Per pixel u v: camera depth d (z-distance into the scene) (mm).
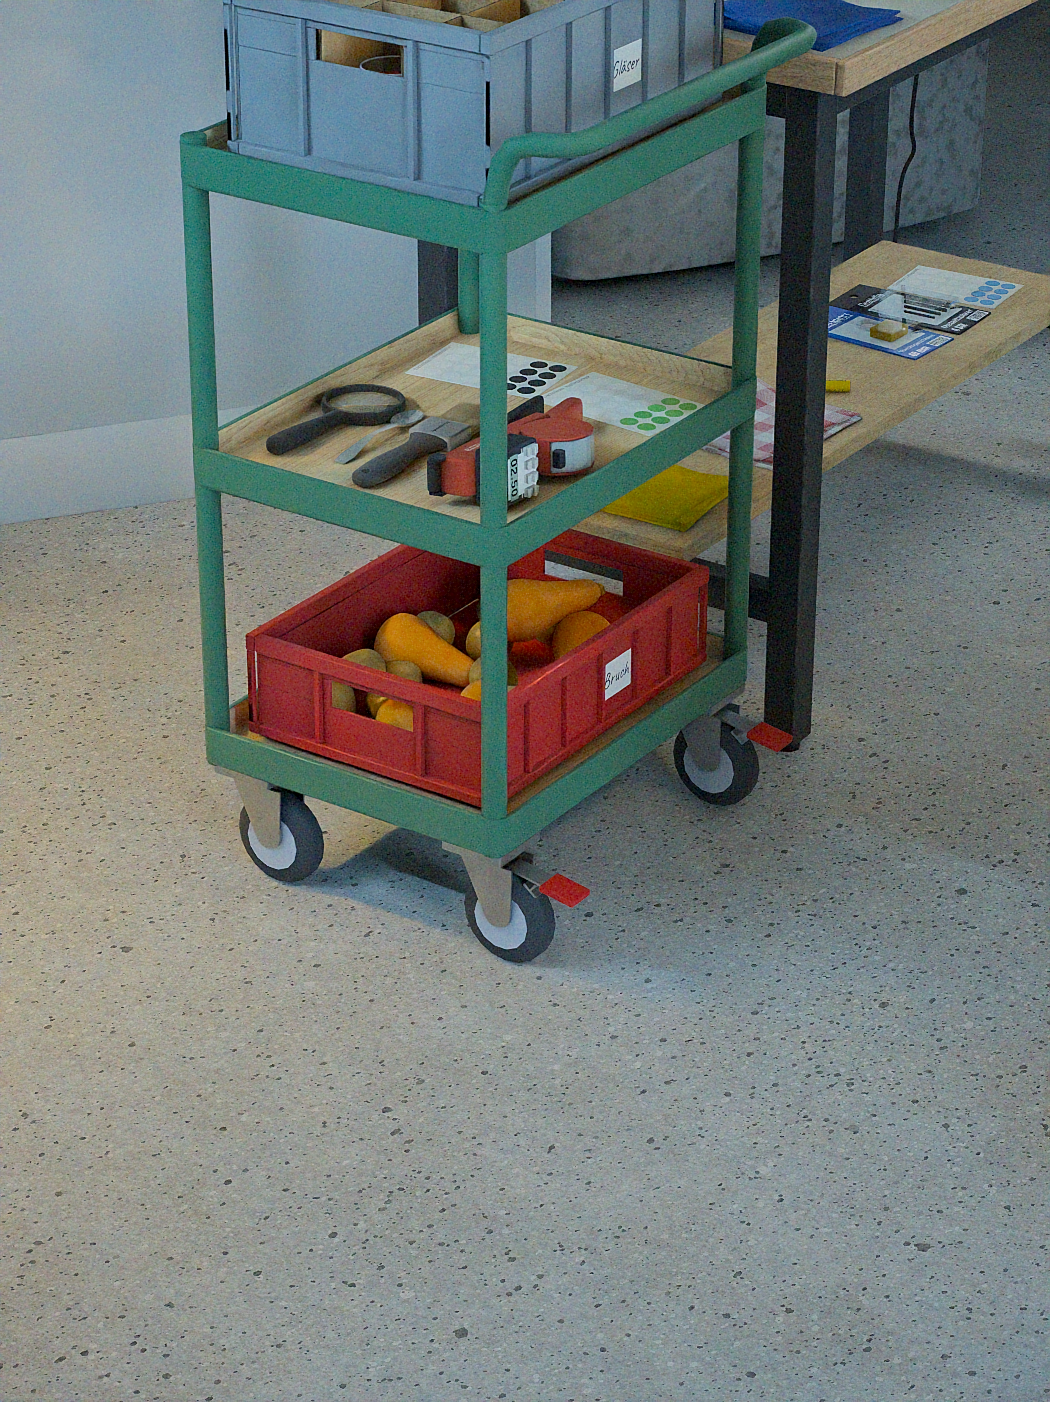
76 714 3957
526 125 3168
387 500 3293
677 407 3564
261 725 3556
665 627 3635
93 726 3931
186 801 3775
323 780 3480
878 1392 2875
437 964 3476
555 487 3383
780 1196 3123
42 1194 3123
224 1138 3203
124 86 4230
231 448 3465
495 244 3112
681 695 3611
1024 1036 3359
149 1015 3390
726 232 5152
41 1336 2940
